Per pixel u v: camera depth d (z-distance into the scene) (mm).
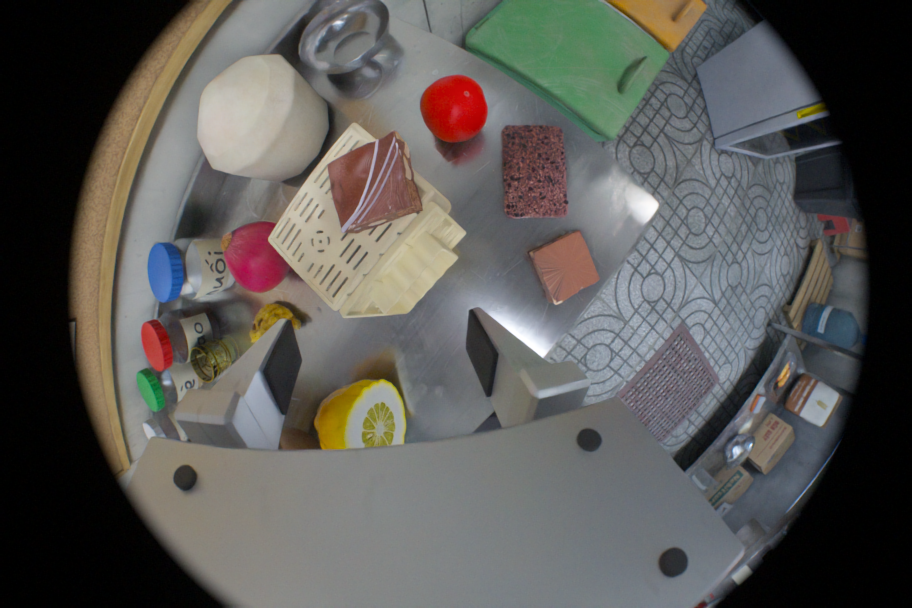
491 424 919
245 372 67
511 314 287
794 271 1011
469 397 305
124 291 189
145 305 236
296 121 195
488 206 270
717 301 1066
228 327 304
